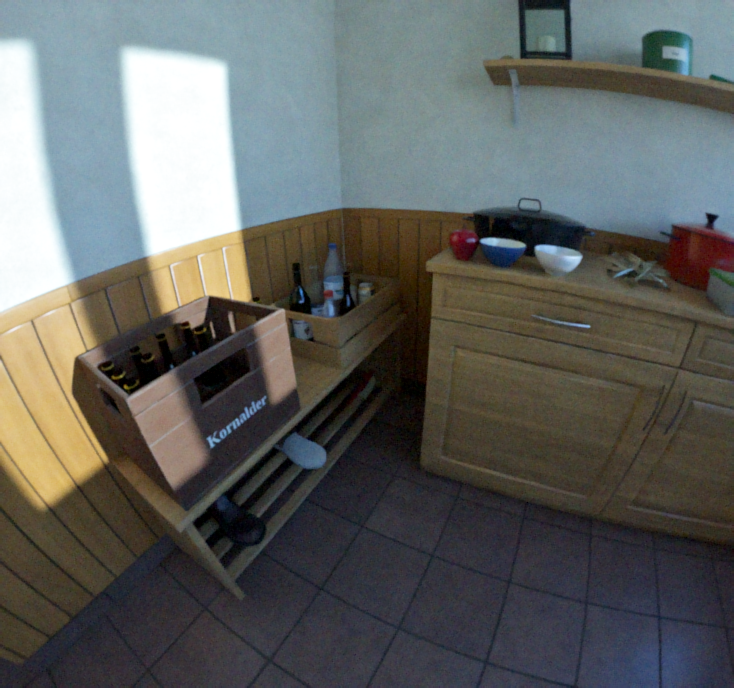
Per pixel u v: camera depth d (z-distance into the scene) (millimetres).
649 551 759
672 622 540
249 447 714
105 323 631
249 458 710
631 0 554
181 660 567
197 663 569
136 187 623
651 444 695
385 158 1212
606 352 687
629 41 627
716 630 467
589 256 918
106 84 472
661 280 665
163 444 505
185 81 634
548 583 756
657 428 672
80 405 596
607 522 896
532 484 944
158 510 562
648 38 519
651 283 681
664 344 598
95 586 615
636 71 547
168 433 513
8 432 441
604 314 653
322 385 971
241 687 534
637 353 641
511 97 901
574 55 737
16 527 442
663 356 608
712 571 620
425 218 1250
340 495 1112
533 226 821
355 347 1091
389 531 976
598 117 796
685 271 672
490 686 532
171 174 694
